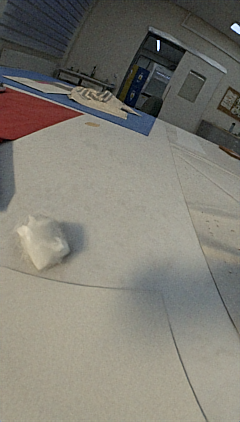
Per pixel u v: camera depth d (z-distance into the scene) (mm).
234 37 3076
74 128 223
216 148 977
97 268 80
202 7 2280
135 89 6531
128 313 68
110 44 2237
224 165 613
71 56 1934
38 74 428
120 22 2083
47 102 238
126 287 83
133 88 6467
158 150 373
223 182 406
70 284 59
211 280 127
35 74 397
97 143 229
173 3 2305
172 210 191
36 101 206
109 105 451
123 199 156
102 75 2475
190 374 54
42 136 143
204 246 161
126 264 97
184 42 2874
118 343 50
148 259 113
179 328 77
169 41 2734
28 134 123
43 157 119
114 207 138
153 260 115
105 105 439
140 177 217
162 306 84
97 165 178
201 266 136
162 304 85
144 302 80
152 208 173
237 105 4087
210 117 3966
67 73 1759
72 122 238
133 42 2436
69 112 268
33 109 174
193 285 113
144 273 100
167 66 7096
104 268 84
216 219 226
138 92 6661
